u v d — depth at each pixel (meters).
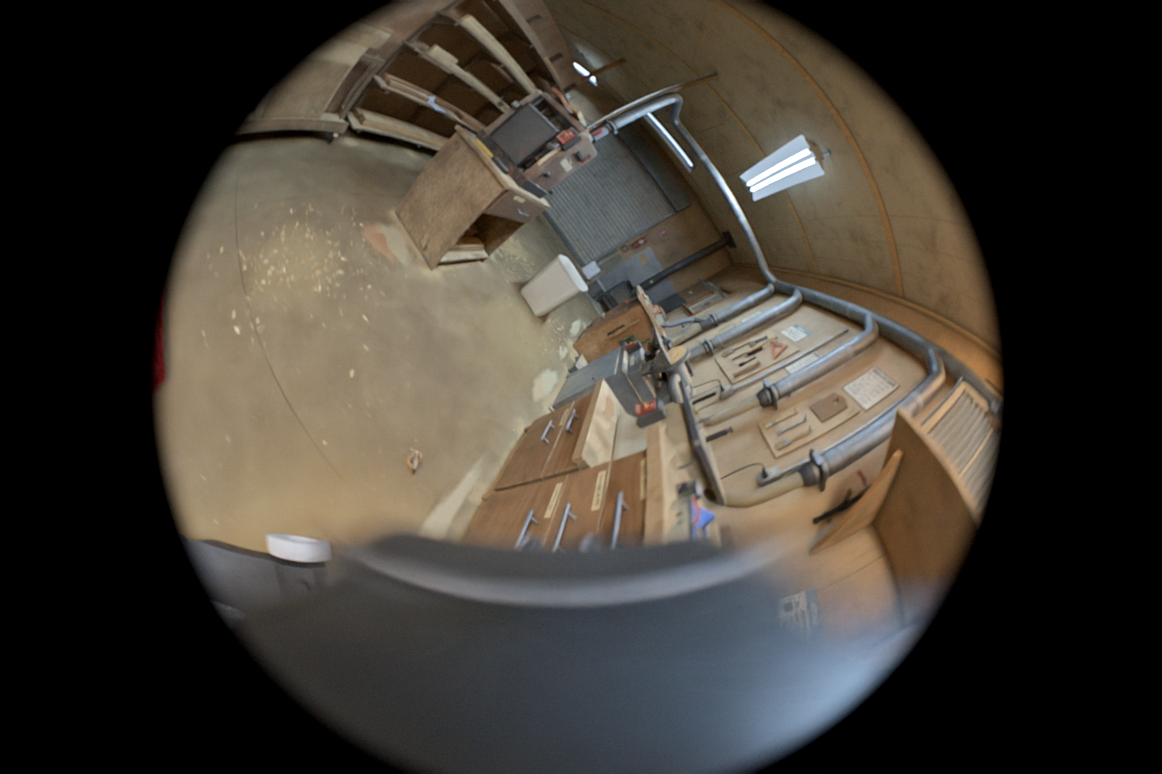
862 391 0.692
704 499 0.984
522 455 1.071
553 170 1.077
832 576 0.338
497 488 0.938
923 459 0.141
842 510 0.466
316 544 0.291
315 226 0.587
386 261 0.980
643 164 3.383
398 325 0.960
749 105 0.842
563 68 1.350
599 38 1.071
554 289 2.006
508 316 1.802
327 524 0.420
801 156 0.703
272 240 0.372
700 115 1.536
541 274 1.987
